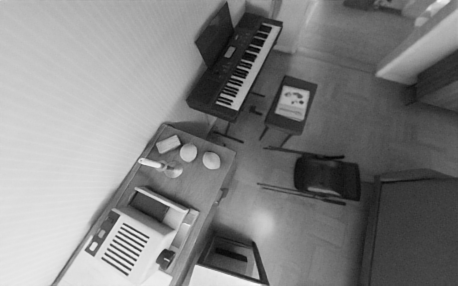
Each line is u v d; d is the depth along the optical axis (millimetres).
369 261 998
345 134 1592
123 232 518
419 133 1586
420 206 832
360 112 1681
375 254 986
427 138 1566
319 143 1561
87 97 447
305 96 1162
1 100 308
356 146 1546
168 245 556
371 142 1558
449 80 1312
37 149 390
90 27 390
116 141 601
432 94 1428
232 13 1064
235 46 976
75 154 480
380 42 2048
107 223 532
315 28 2158
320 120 1653
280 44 1941
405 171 994
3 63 293
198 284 702
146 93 644
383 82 1818
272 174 1459
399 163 1481
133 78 560
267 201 1376
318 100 1741
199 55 895
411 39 1496
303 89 1199
